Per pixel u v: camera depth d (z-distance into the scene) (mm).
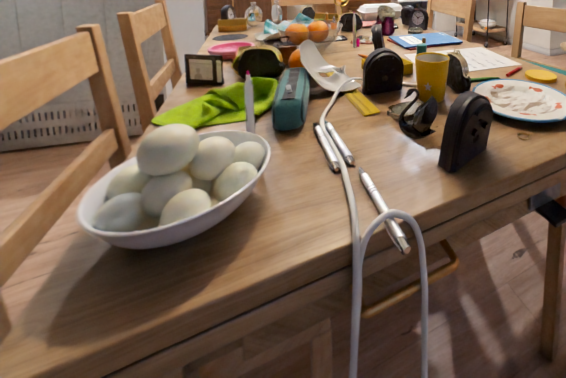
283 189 374
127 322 232
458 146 401
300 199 358
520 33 1239
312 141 478
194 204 280
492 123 543
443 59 660
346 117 557
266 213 337
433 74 606
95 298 248
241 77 749
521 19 1237
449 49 1044
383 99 636
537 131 519
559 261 750
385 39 1177
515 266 1034
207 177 321
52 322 231
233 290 256
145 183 317
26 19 1578
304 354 790
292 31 954
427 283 333
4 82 416
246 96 428
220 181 317
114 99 660
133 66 814
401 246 292
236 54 781
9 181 1397
